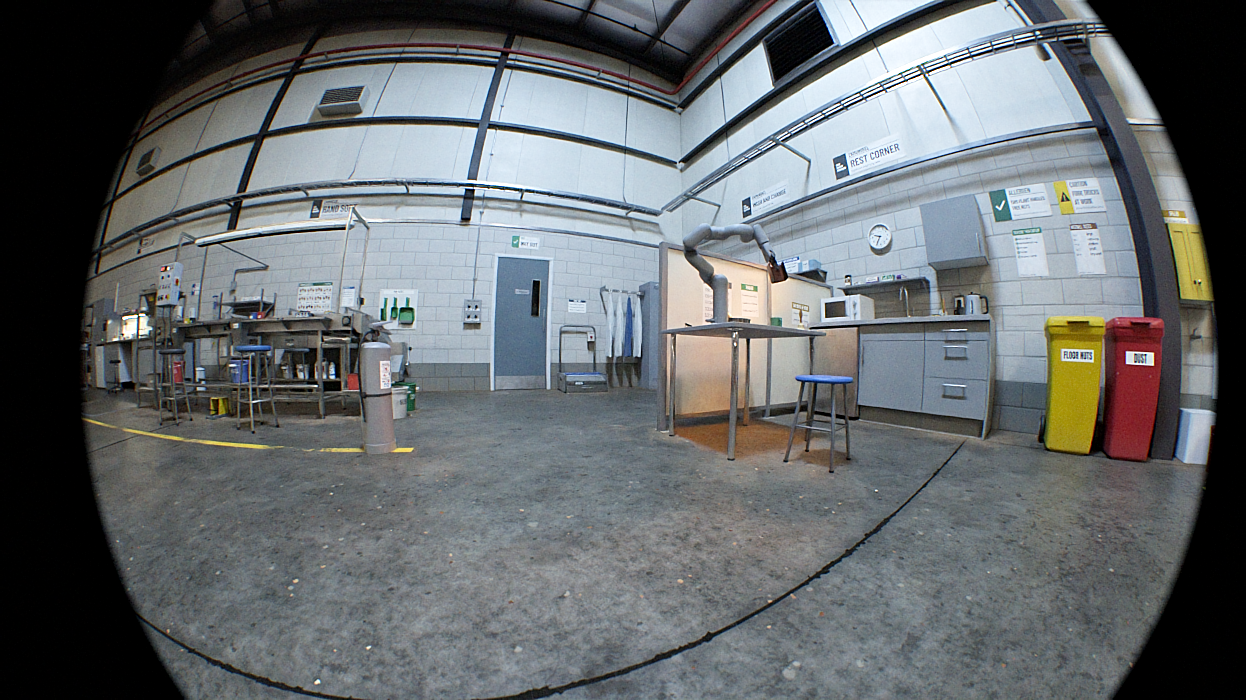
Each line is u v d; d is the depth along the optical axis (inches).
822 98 120.36
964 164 70.43
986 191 65.64
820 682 14.03
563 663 17.21
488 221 178.16
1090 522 13.93
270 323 64.85
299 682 6.47
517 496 46.18
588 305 211.83
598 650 18.89
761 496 47.89
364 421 54.17
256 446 40.92
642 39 195.31
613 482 54.54
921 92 75.43
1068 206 37.74
